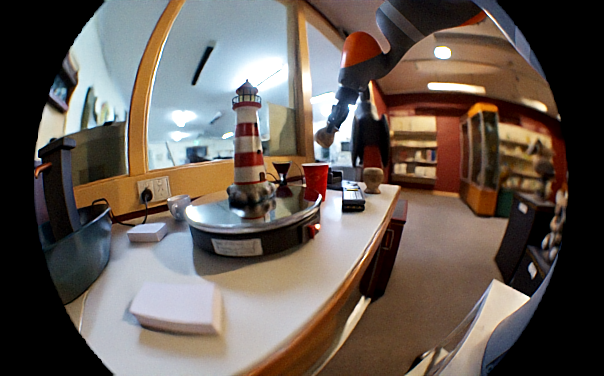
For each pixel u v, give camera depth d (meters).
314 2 0.807
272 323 0.095
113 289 0.055
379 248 0.629
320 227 0.284
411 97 2.796
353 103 0.435
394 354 0.331
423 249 1.152
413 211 2.116
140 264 0.125
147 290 0.075
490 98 1.239
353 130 0.818
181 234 0.241
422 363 0.152
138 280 0.095
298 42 0.766
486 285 0.369
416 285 0.765
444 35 0.556
